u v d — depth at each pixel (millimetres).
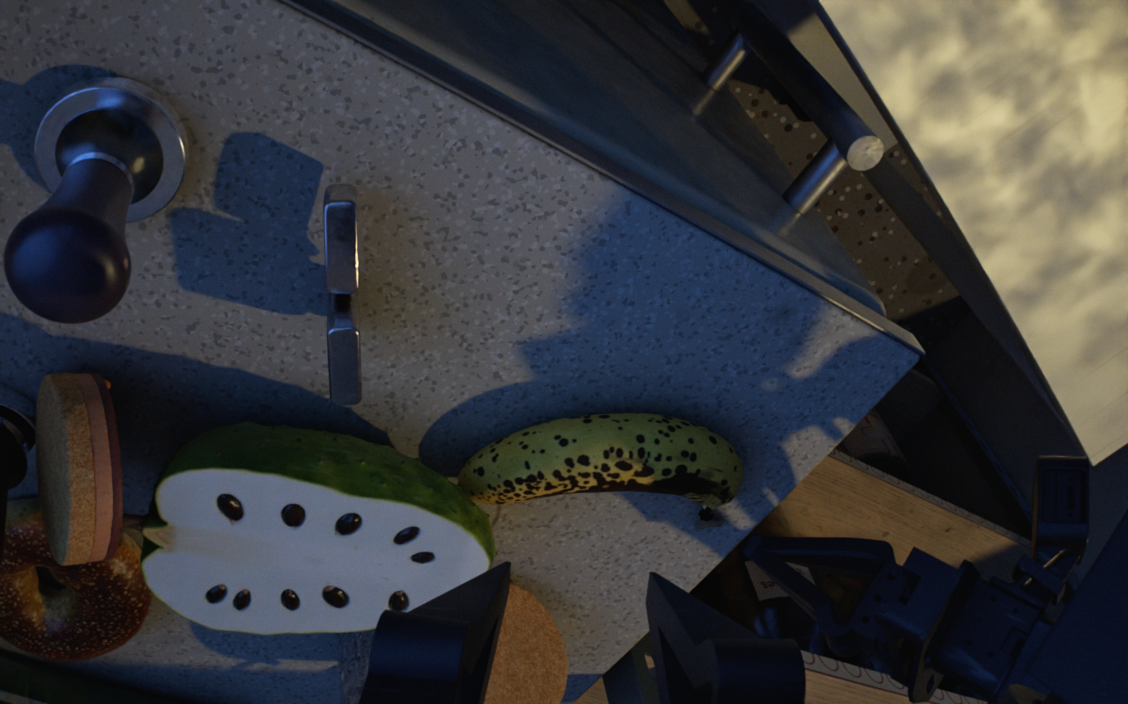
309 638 574
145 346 439
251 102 383
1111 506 1324
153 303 427
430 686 212
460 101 400
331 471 429
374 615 477
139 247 411
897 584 485
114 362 441
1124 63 593
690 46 799
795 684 216
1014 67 583
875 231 1541
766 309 487
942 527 1238
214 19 361
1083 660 75
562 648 563
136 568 494
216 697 594
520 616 552
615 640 621
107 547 403
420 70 390
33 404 445
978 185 630
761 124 1399
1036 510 489
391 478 441
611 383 497
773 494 566
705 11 1288
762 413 527
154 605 538
